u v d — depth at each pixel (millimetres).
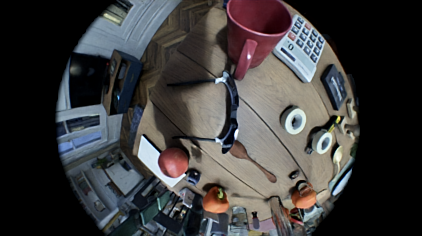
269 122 158
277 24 59
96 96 620
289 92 132
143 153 270
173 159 168
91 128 852
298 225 176
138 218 56
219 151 201
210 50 150
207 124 192
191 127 203
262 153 177
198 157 221
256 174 194
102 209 619
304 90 120
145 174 1756
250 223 276
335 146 109
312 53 80
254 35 57
